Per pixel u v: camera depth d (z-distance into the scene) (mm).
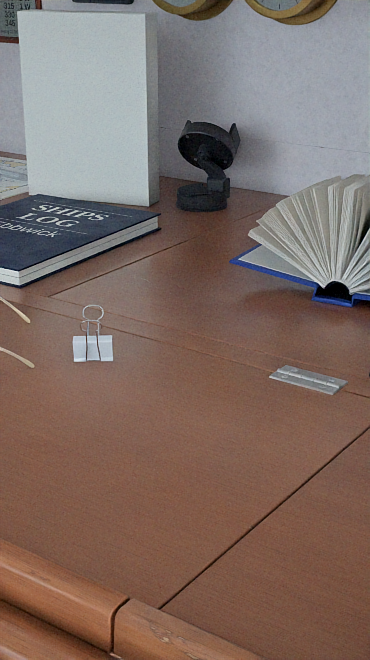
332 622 504
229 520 592
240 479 637
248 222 1216
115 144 1275
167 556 558
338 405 738
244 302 948
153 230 1177
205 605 517
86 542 572
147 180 1276
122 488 628
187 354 830
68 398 751
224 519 593
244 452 671
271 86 1308
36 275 1011
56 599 498
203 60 1357
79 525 588
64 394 758
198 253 1097
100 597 487
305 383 770
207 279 1013
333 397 751
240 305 940
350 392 760
